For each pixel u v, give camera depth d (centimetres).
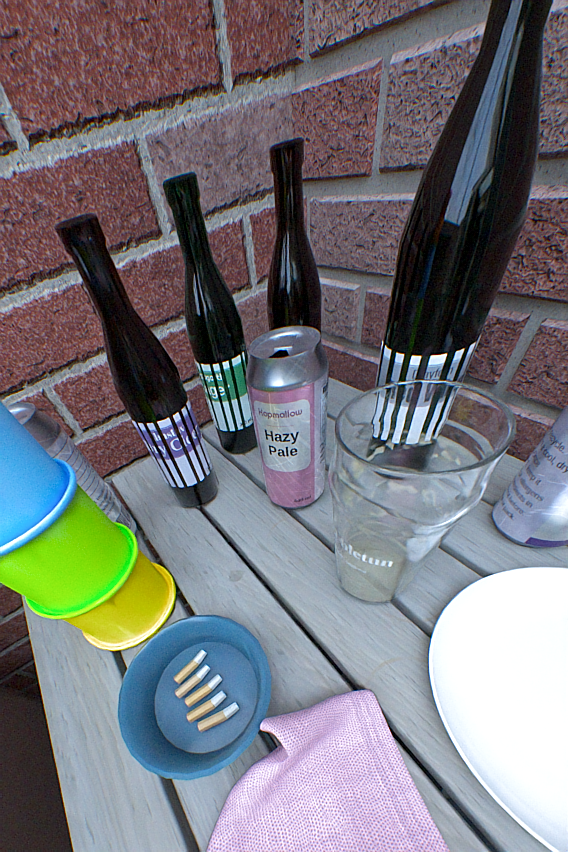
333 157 32.9
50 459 17.5
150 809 20.5
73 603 21.1
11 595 54.6
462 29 22.2
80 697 25.6
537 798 16.9
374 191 32.1
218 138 32.1
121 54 26.0
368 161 30.8
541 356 28.2
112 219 31.8
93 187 29.8
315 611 26.2
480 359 32.4
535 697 19.7
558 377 28.1
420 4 22.8
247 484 36.7
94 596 21.5
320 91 30.6
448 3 22.1
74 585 20.0
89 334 36.8
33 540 16.7
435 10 22.7
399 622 24.5
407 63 24.8
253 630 26.2
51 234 30.3
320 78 30.5
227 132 32.2
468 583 25.2
